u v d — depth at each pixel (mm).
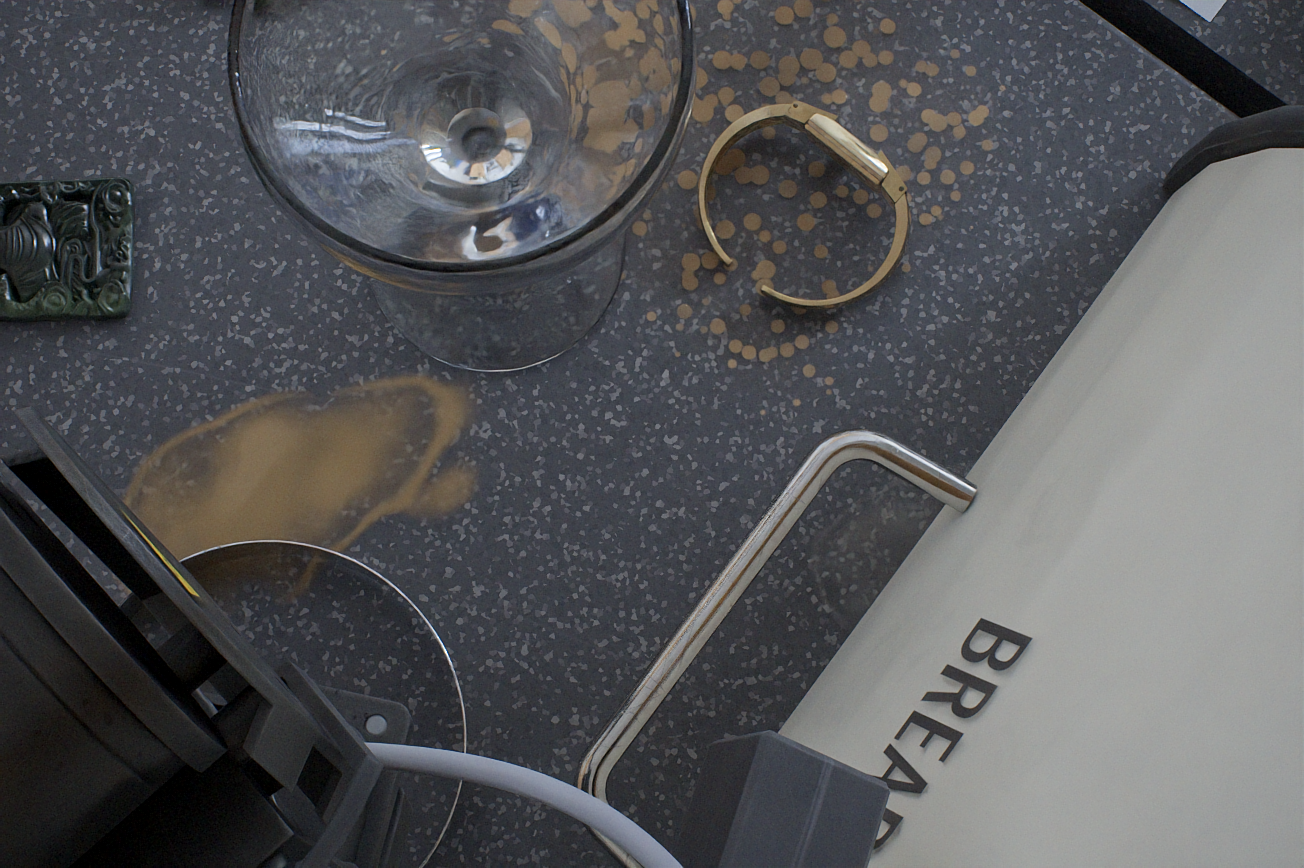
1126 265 673
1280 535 544
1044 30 710
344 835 408
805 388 689
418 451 685
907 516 683
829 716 616
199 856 407
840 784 503
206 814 409
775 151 702
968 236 698
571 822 667
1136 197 701
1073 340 665
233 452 684
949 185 701
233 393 688
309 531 680
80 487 363
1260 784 517
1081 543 576
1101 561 569
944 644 591
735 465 685
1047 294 695
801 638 676
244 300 693
